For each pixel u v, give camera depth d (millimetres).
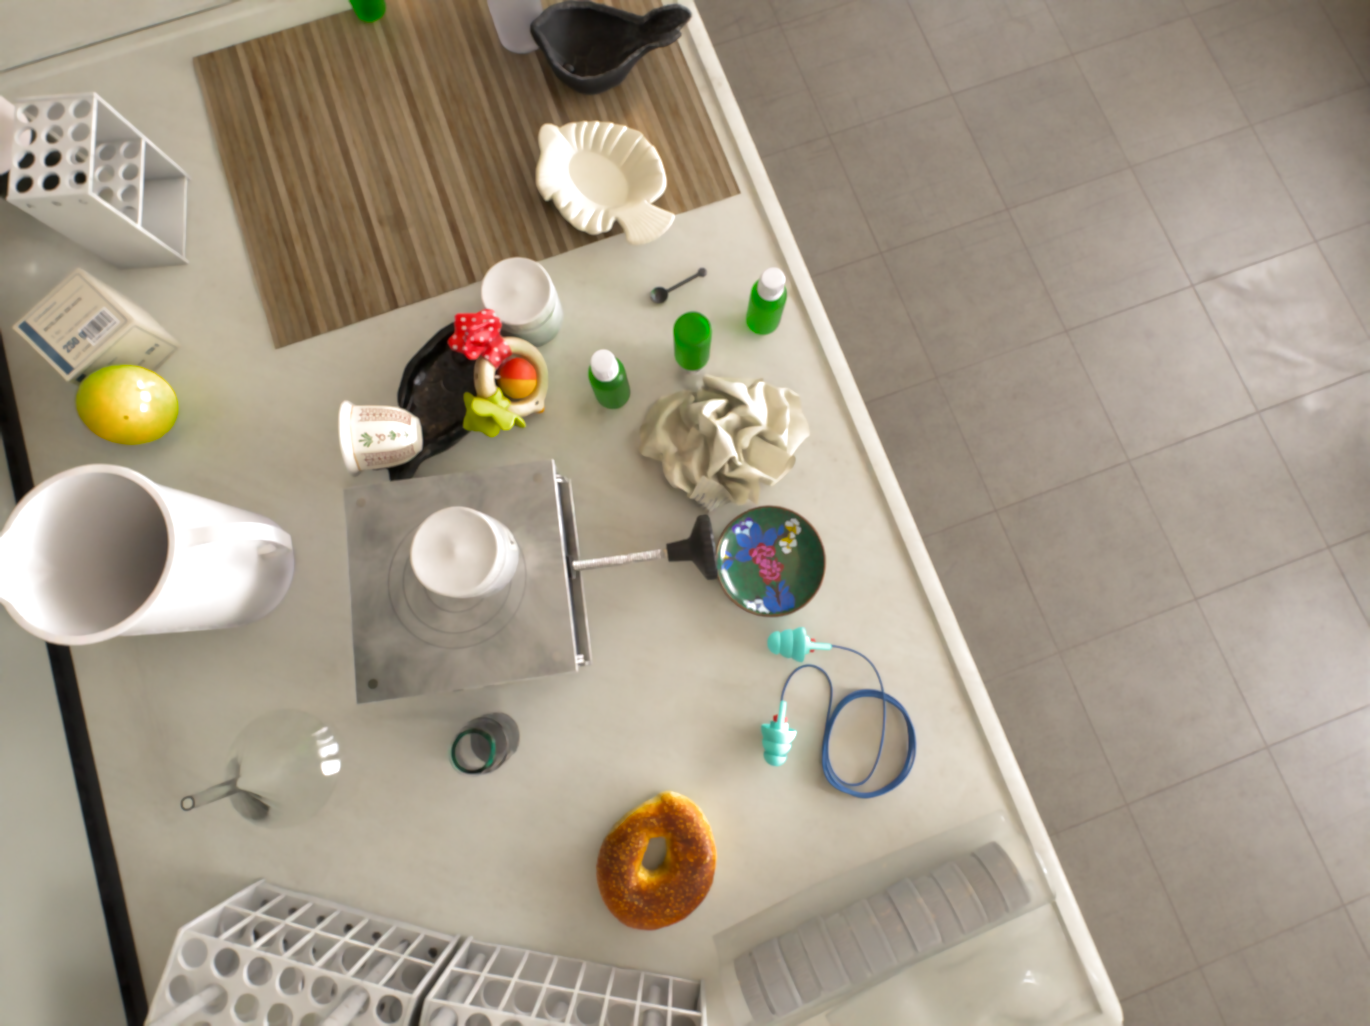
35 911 520
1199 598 1535
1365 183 1706
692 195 697
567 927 586
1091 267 1662
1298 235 1681
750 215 696
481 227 690
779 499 649
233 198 692
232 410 658
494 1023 486
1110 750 1479
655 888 567
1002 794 607
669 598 632
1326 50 1767
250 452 651
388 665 538
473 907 588
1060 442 1590
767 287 592
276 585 604
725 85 717
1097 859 1443
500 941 584
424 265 682
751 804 604
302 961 531
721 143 709
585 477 650
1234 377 1620
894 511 645
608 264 686
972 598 1530
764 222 695
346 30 725
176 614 503
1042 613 1526
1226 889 1436
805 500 649
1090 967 582
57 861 549
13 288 676
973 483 1572
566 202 675
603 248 689
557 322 658
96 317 609
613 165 693
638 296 681
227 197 694
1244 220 1686
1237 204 1693
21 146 575
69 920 542
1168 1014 1397
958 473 1576
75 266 680
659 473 652
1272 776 1474
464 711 614
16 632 583
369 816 599
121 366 604
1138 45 1764
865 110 1726
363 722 612
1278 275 1663
